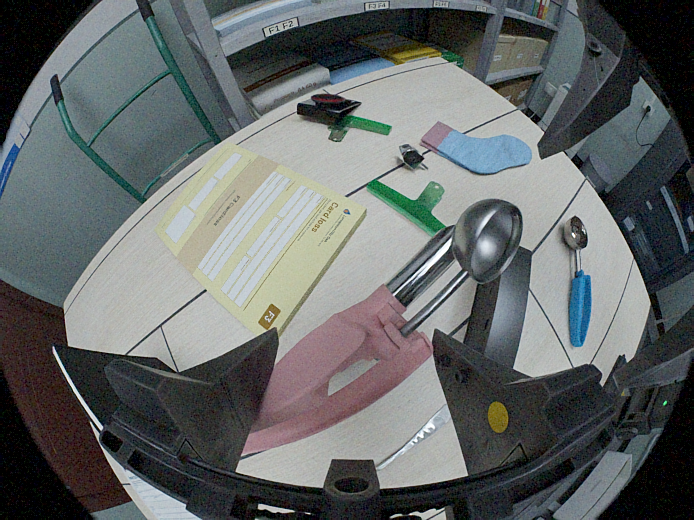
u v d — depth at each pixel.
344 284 0.317
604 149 0.907
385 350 0.095
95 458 0.338
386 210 0.347
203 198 0.358
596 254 0.297
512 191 0.347
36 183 0.296
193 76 0.581
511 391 0.054
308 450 0.248
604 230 0.309
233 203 0.347
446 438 0.241
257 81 0.542
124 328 0.314
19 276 0.332
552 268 0.299
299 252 0.314
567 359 0.250
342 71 0.604
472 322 0.277
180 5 0.291
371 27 0.771
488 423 0.062
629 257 0.282
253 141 0.417
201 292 0.327
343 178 0.370
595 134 0.917
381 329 0.102
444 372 0.099
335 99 0.373
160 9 0.269
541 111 1.266
